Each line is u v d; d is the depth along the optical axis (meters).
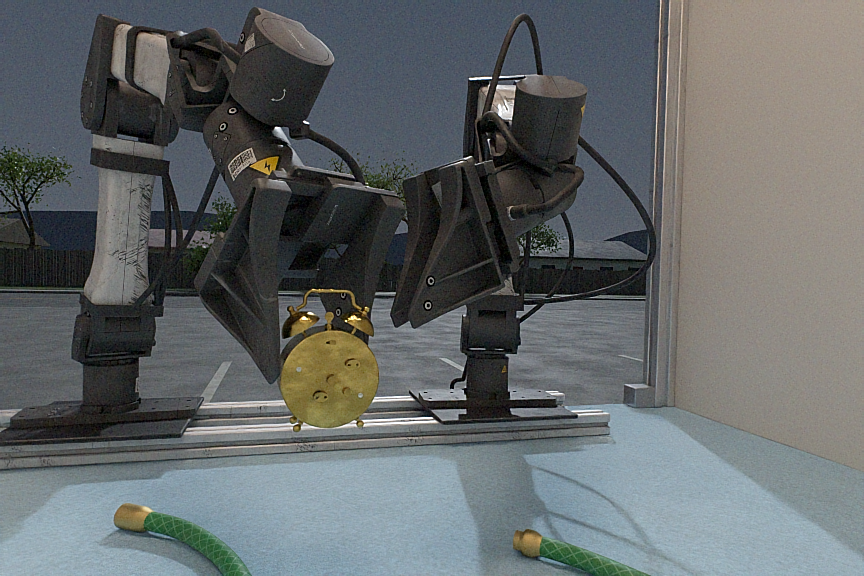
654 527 0.509
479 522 0.511
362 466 0.653
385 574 0.419
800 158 0.762
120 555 0.438
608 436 0.801
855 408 0.685
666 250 0.981
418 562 0.437
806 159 0.753
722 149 0.898
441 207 0.452
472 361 0.825
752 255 0.838
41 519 0.497
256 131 0.404
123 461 0.645
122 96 0.613
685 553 0.462
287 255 0.392
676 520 0.525
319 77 0.385
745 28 0.856
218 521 0.501
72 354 0.690
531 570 0.429
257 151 0.393
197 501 0.543
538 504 0.555
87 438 0.621
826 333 0.722
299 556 0.442
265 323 0.349
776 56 0.802
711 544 0.478
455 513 0.529
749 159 0.845
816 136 0.740
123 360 0.702
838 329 0.707
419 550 0.457
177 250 0.634
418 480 0.612
